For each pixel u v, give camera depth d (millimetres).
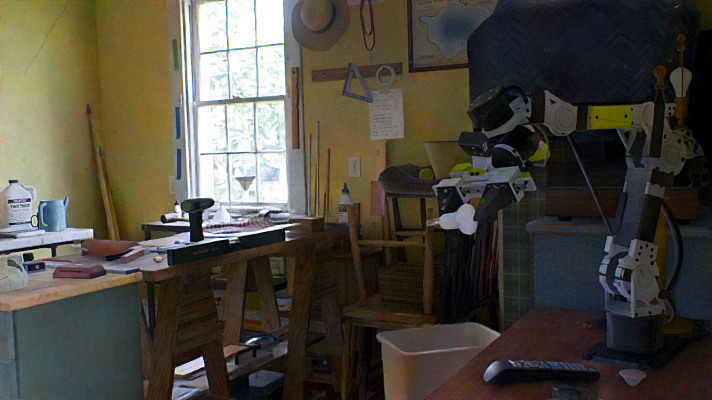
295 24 3817
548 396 1077
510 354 1301
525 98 1159
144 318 2560
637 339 1252
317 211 3831
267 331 3368
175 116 4369
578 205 1712
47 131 4341
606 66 2271
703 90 2554
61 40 4425
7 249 3413
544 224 1718
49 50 4349
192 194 4382
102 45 4660
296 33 3795
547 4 2362
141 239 4620
